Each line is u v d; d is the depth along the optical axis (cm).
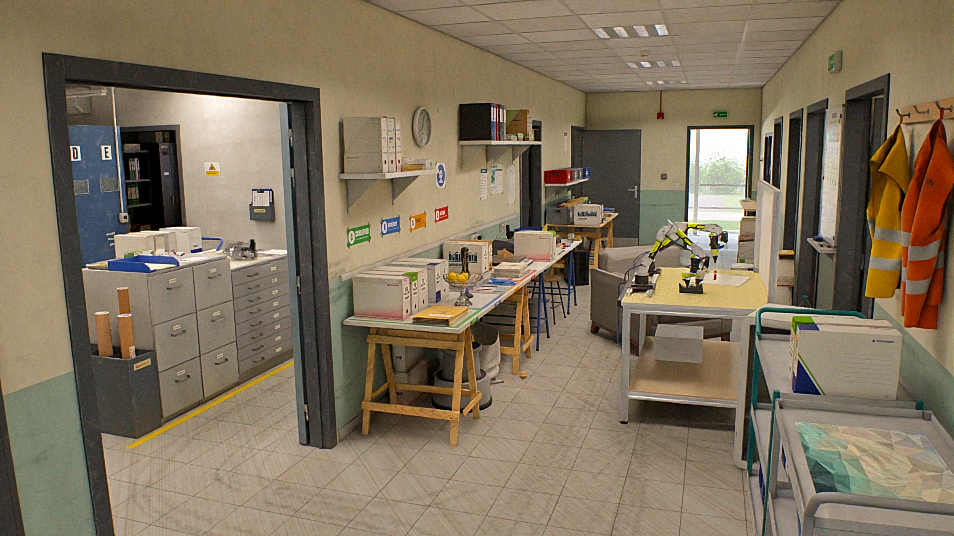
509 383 523.6
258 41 330.7
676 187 1170.8
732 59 740.0
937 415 230.4
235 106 728.4
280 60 348.7
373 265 453.7
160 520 329.9
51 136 224.7
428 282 459.3
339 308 416.4
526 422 448.3
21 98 214.6
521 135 694.8
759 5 452.1
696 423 440.7
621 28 547.5
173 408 456.0
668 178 1173.6
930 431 213.4
